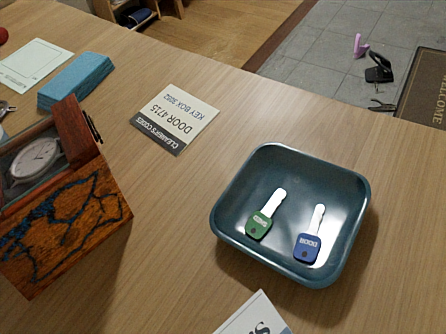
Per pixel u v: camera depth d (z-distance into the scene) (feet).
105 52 1.768
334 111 1.399
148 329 0.768
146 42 1.834
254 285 0.874
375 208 1.058
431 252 0.934
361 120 1.355
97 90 1.519
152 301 0.823
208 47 7.092
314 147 1.259
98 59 1.600
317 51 6.854
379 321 0.797
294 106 1.429
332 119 1.366
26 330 0.738
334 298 0.847
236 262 0.924
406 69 6.311
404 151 1.227
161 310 0.807
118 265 0.893
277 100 1.459
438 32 7.168
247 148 1.260
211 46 7.117
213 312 0.812
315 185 1.112
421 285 0.863
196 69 1.637
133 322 0.778
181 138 1.287
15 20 2.107
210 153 1.241
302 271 0.881
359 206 1.028
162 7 8.548
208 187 1.125
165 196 1.090
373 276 0.891
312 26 7.560
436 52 6.615
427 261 0.914
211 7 8.420
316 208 1.039
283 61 6.646
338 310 0.823
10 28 2.020
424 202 1.063
